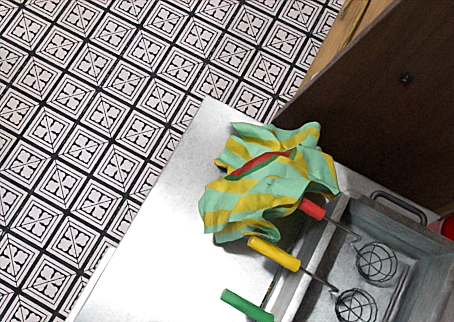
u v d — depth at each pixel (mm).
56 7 1933
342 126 1060
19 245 1683
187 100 1846
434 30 671
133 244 846
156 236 851
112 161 1773
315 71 1343
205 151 895
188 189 875
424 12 652
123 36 1909
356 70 848
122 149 1786
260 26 1940
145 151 1787
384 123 959
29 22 1912
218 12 1951
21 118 1806
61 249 1684
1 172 1749
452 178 1018
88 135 1796
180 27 1927
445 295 629
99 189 1744
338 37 1373
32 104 1822
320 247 640
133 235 850
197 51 1902
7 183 1739
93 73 1863
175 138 1804
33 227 1701
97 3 1944
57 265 1669
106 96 1840
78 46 1891
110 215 1721
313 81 962
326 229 647
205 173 884
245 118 915
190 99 1847
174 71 1876
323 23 1953
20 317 1621
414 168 1064
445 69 730
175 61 1887
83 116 1816
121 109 1828
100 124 1809
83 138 1793
